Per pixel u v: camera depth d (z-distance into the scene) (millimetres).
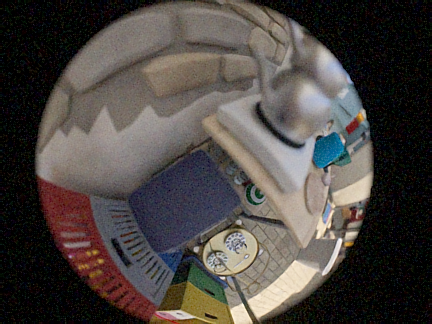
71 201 75
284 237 585
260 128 189
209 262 323
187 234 210
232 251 356
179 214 228
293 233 152
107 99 119
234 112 211
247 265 309
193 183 262
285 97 109
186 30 74
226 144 241
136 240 236
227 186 261
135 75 126
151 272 159
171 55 131
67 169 92
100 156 188
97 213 153
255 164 221
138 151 302
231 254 349
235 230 404
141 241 276
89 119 106
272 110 153
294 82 80
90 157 159
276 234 612
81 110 74
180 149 486
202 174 271
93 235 92
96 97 92
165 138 353
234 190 258
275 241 582
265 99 142
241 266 311
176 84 203
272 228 642
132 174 363
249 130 190
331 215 527
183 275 308
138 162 340
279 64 286
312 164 223
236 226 413
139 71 124
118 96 136
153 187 255
